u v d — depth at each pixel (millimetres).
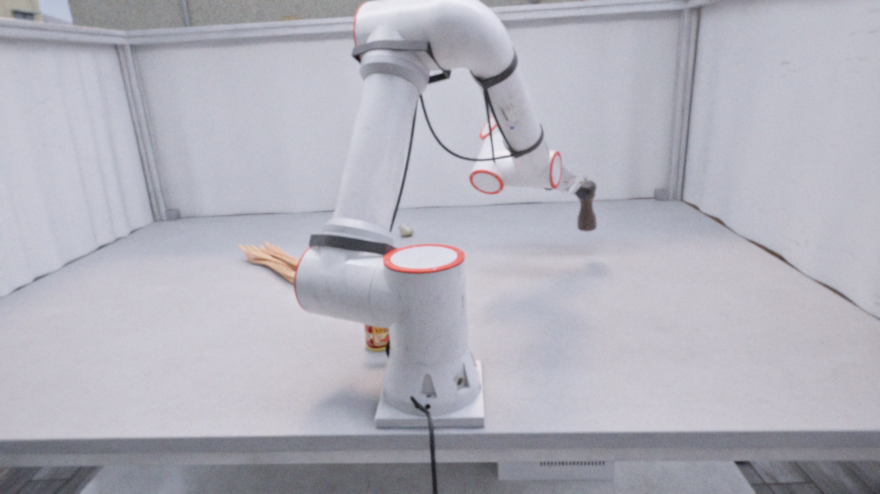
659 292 1163
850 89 1059
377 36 865
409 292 728
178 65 1890
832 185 1118
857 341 928
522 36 1805
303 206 2022
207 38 1812
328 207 2032
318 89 1897
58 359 1027
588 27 1781
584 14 1725
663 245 1450
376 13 876
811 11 1181
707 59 1679
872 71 1006
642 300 1130
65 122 1603
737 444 733
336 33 1831
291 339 1050
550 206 1910
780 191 1324
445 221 1800
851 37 1054
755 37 1407
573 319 1064
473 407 779
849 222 1083
